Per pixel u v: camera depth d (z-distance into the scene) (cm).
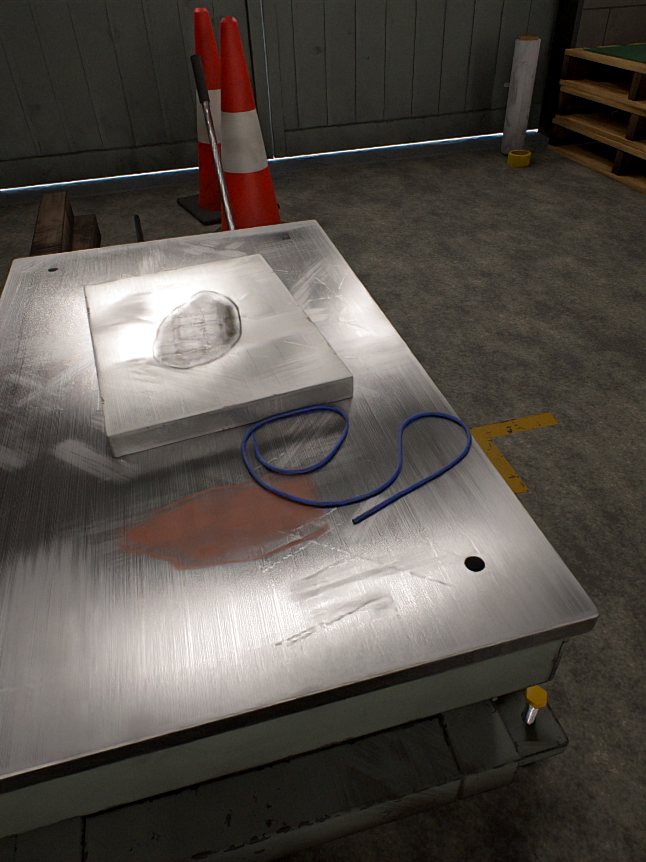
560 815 80.0
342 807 70.5
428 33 305.3
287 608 55.2
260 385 77.3
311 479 68.3
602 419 143.8
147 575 58.7
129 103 290.1
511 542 60.2
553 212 249.4
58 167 296.5
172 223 256.1
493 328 178.5
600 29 304.9
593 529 117.7
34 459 72.8
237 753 54.5
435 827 79.5
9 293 108.7
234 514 64.5
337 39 296.7
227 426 75.7
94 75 280.4
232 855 68.9
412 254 222.0
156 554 60.7
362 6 291.0
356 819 72.0
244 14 281.0
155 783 54.0
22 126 285.3
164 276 103.9
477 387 155.8
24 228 258.2
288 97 306.7
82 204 279.7
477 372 161.1
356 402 79.3
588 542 115.3
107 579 58.5
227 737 52.3
